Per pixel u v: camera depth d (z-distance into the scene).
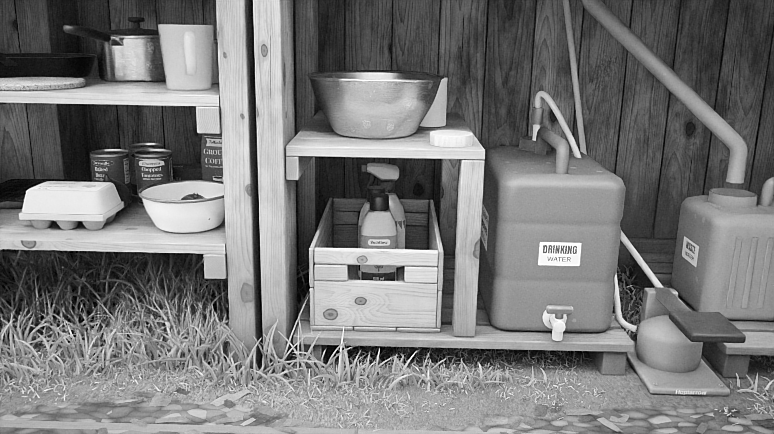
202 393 1.221
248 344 1.288
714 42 1.734
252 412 1.164
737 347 1.279
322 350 1.319
